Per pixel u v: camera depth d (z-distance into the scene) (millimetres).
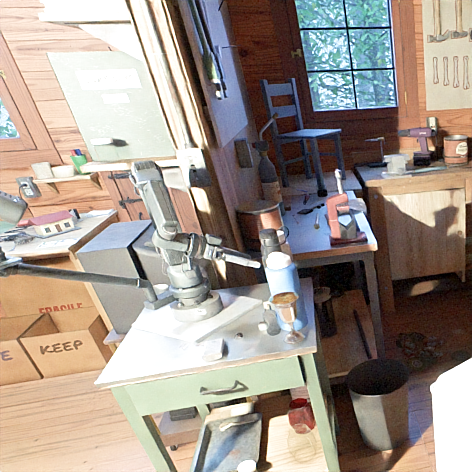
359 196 2584
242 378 1244
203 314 1370
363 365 1957
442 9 2708
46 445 2059
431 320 2959
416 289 3383
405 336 2699
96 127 1385
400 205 2699
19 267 972
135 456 1980
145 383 1173
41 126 2488
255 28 2538
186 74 1285
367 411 1814
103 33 1263
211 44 1457
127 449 2019
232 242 1555
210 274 1709
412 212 2742
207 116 1414
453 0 2700
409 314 3042
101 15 1195
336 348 2218
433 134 3050
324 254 1708
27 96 2409
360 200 2270
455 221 2849
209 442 1661
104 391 2402
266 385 1276
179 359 1214
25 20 2272
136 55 1306
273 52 2617
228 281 1620
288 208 2190
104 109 1368
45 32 2314
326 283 3442
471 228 3538
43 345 2426
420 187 2679
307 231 1898
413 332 2774
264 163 1968
